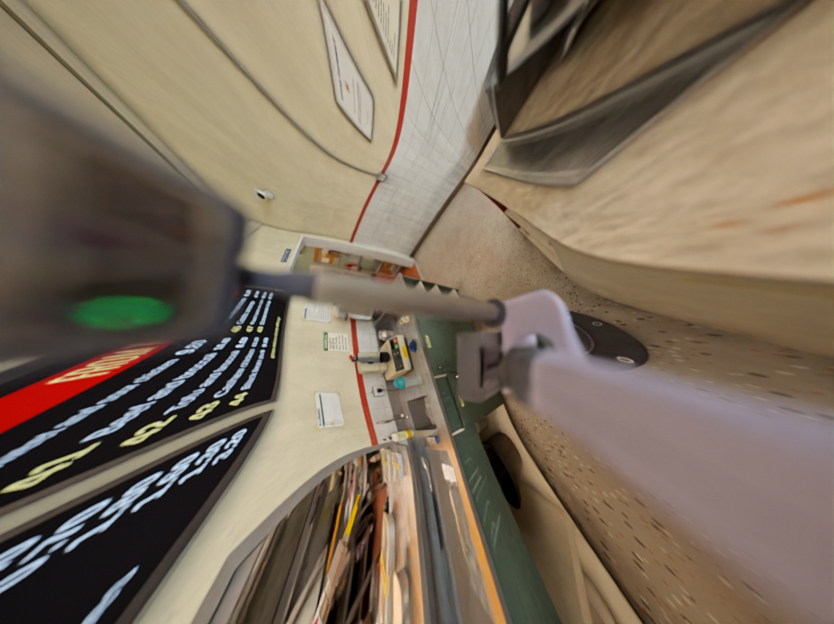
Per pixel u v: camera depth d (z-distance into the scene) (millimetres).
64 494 687
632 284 478
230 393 786
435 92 1368
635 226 361
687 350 760
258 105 1275
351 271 4549
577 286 944
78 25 1222
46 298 91
